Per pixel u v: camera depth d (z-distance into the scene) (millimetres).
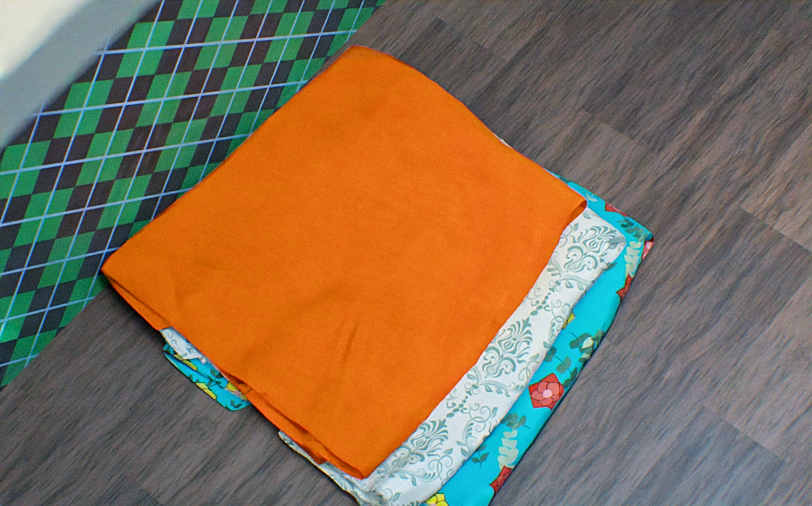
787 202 1356
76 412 1331
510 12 1464
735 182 1368
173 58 1285
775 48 1422
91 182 1289
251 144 1393
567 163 1391
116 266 1343
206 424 1315
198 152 1380
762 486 1252
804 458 1258
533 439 1275
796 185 1362
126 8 314
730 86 1410
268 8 1348
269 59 1388
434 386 1285
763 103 1399
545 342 1291
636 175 1380
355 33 1469
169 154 1349
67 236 1302
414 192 1364
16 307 1300
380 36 1465
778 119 1391
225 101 1371
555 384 1288
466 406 1280
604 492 1261
